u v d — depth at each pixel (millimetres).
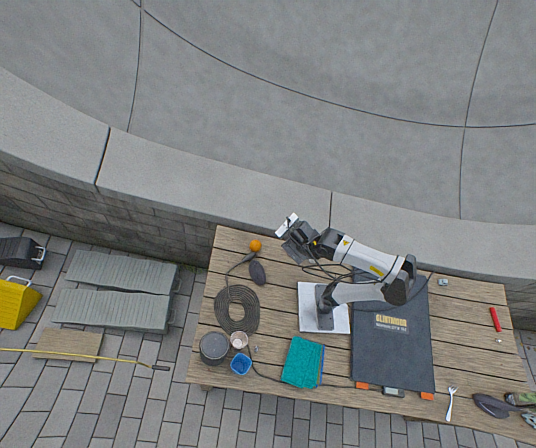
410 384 1140
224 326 1078
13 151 1134
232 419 1520
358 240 1336
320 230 1312
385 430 1665
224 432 1494
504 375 1254
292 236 874
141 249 1635
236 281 1150
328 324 1141
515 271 1440
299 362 1066
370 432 1644
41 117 1195
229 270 1148
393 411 1114
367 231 1362
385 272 788
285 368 1057
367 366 1128
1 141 1136
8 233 1592
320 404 1636
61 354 1328
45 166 1141
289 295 1177
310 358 1079
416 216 1447
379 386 1134
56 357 1426
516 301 1691
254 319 1116
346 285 987
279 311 1165
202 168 1285
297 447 1543
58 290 1548
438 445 1699
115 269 1570
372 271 818
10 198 1401
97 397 1431
